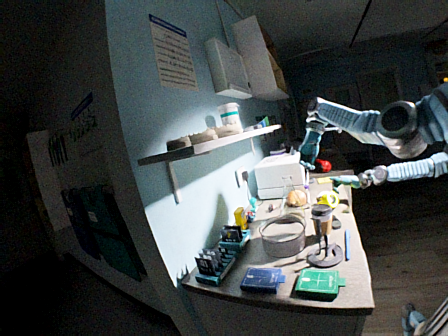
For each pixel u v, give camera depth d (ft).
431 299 2.136
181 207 1.801
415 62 8.831
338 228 1.762
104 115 1.425
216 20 3.221
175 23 2.060
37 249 6.598
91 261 5.603
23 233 6.178
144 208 1.425
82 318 3.842
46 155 4.772
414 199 5.674
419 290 2.466
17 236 5.887
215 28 3.113
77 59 3.121
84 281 5.747
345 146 12.112
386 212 5.775
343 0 4.691
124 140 1.349
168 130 1.792
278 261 1.590
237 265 1.687
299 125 14.114
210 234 2.141
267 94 4.188
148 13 1.639
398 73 9.691
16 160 6.403
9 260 5.272
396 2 4.369
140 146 1.478
